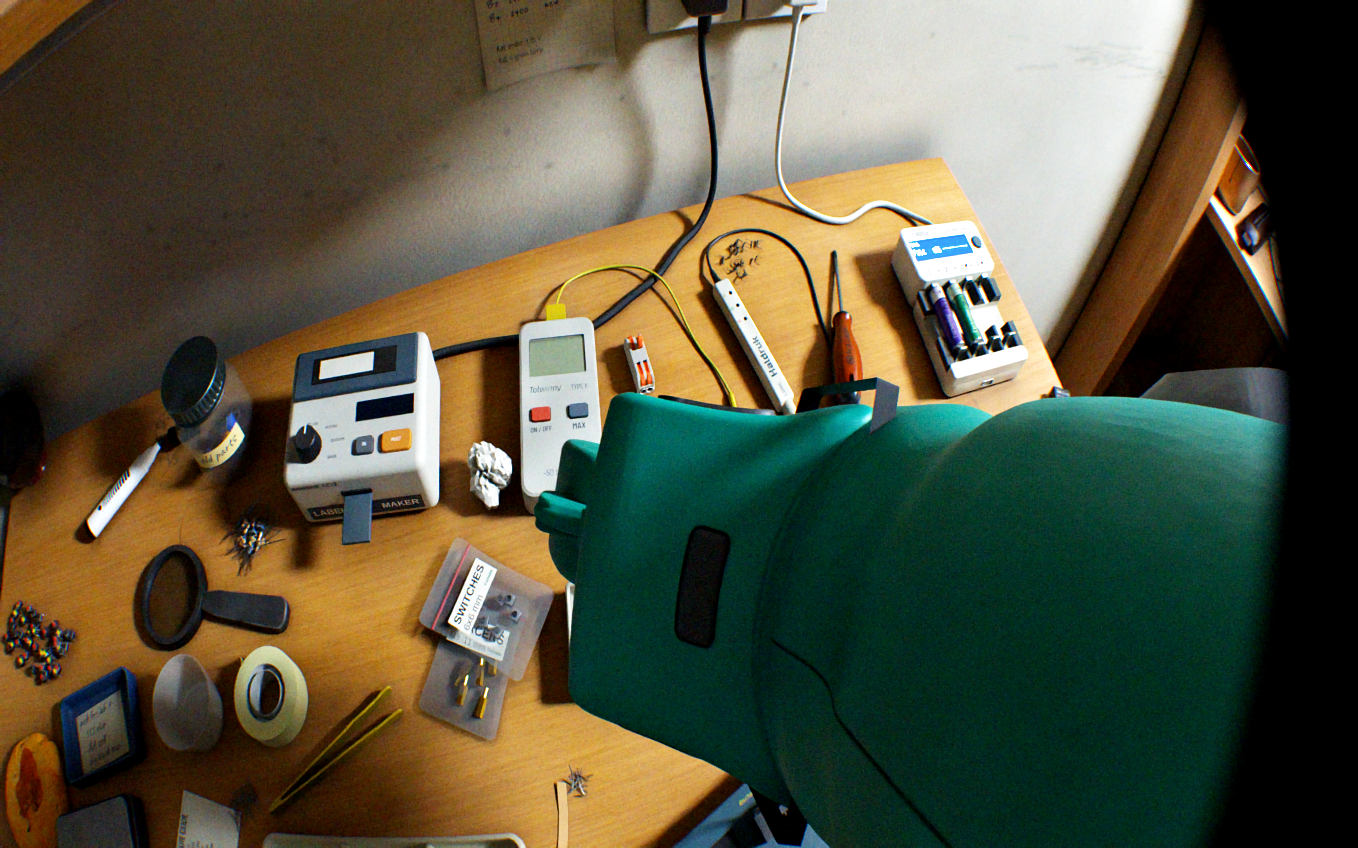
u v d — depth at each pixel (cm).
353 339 57.8
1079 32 55.6
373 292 61.5
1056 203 78.8
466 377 55.3
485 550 49.1
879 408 13.7
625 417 16.5
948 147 66.4
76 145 39.7
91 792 41.4
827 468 14.4
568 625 44.8
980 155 68.4
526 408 50.9
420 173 54.0
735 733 15.2
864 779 8.3
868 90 58.6
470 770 42.7
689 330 55.5
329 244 56.1
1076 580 5.2
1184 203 70.1
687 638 15.5
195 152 45.1
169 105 41.5
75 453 55.3
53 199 41.6
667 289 57.7
